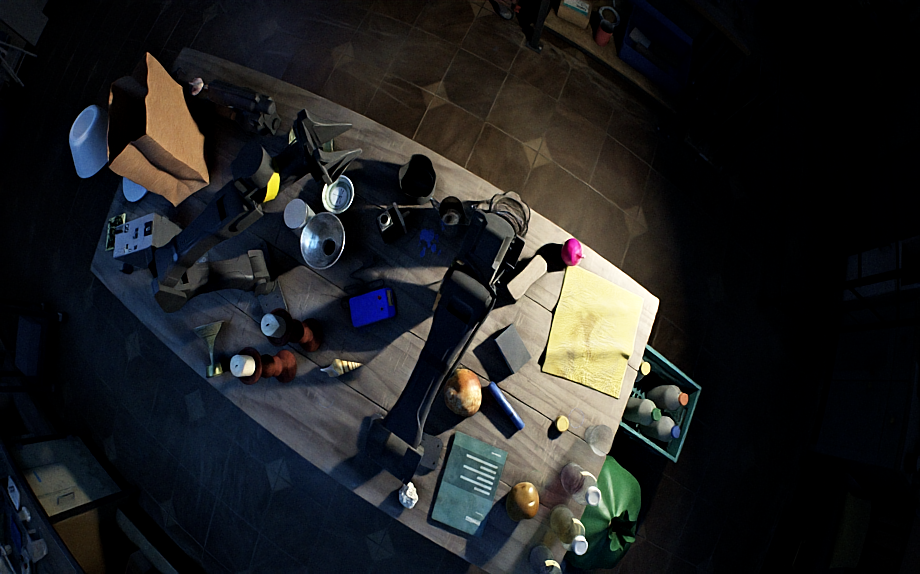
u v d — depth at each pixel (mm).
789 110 1775
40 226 1862
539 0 1907
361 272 1098
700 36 1593
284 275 1097
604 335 1096
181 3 1906
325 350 1093
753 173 1892
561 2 1611
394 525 1834
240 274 903
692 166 1887
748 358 1863
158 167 910
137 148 794
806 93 1919
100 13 1911
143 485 1826
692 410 1414
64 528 1180
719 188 1886
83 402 1834
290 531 1829
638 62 1616
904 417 1082
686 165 1887
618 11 1685
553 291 1100
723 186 1887
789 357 1865
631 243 1873
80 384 1837
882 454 1190
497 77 1891
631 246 1873
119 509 1606
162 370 1847
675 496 1843
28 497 1030
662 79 1610
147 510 1823
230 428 1839
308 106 1111
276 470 1836
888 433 1180
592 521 1363
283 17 1899
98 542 1470
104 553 1536
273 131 1088
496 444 1089
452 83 1888
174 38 1897
